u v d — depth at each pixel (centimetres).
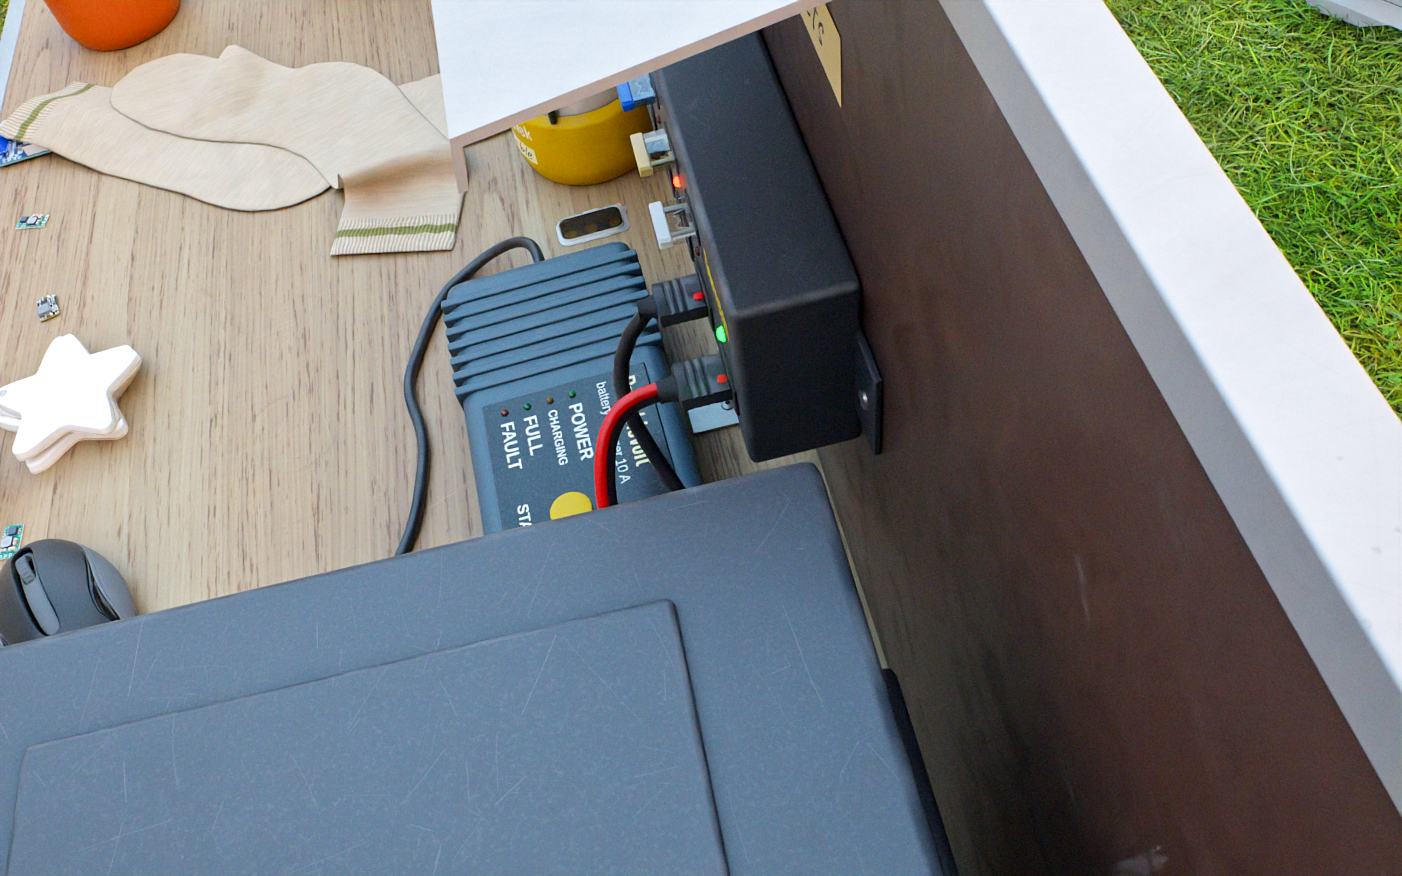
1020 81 16.7
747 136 36.4
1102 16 16.8
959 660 31.9
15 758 23.7
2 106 77.3
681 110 37.5
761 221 34.2
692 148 36.4
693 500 25.0
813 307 32.7
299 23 78.1
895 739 21.5
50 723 24.1
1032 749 26.1
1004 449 22.5
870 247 30.3
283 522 55.1
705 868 20.3
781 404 36.3
